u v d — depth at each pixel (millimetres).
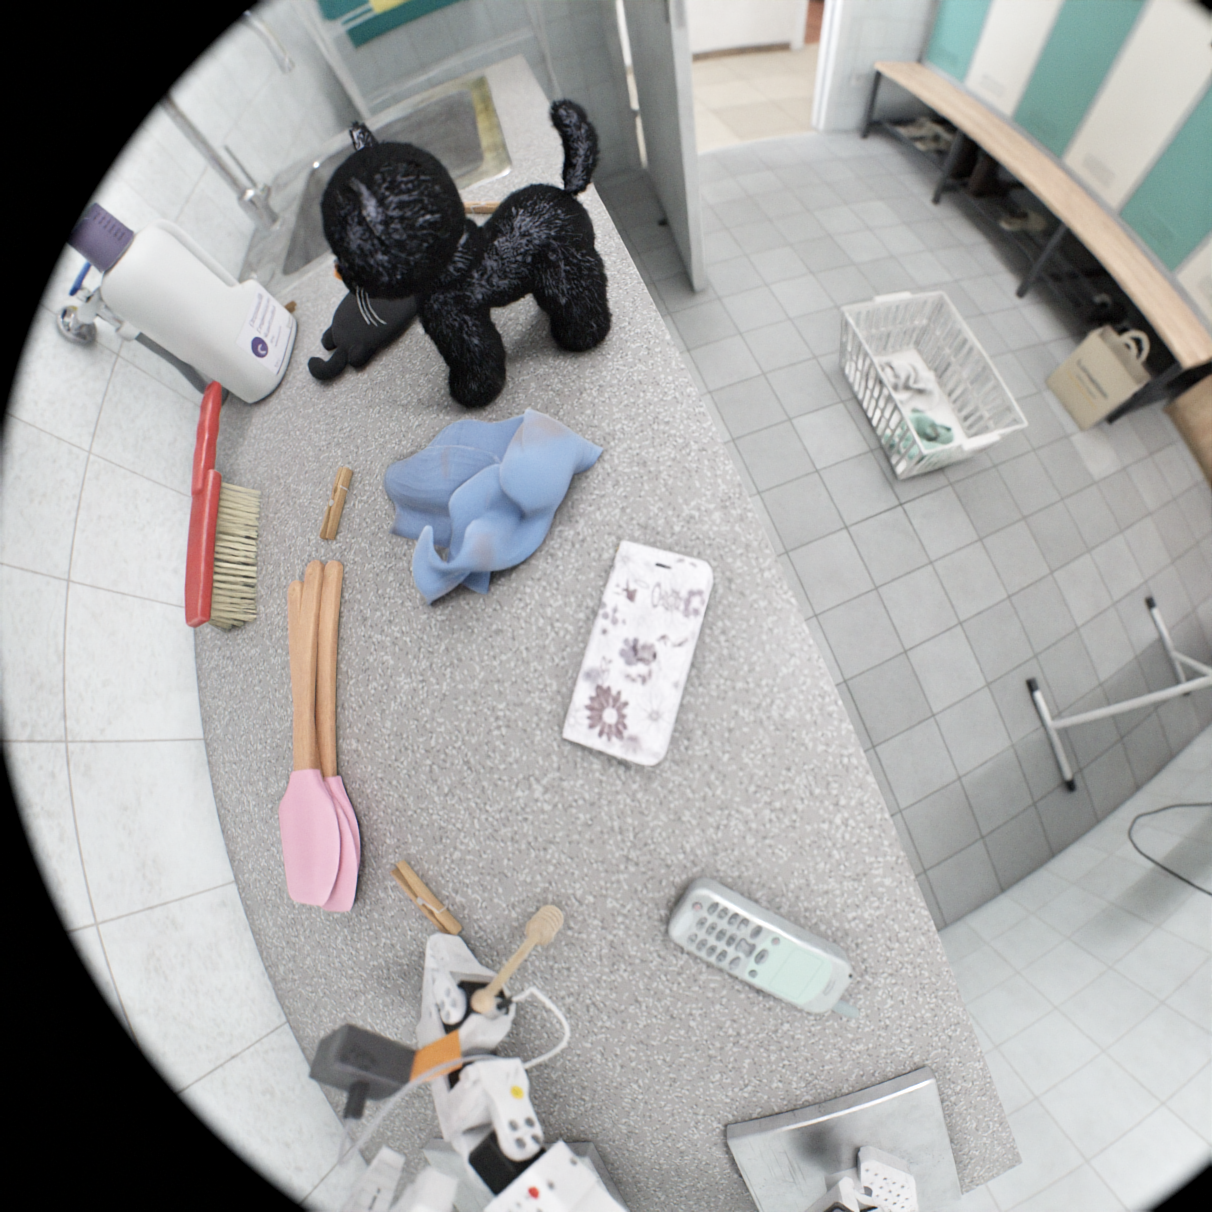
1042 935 814
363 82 878
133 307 204
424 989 215
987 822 1103
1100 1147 306
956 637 1223
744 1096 240
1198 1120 252
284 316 381
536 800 295
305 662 292
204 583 276
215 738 298
